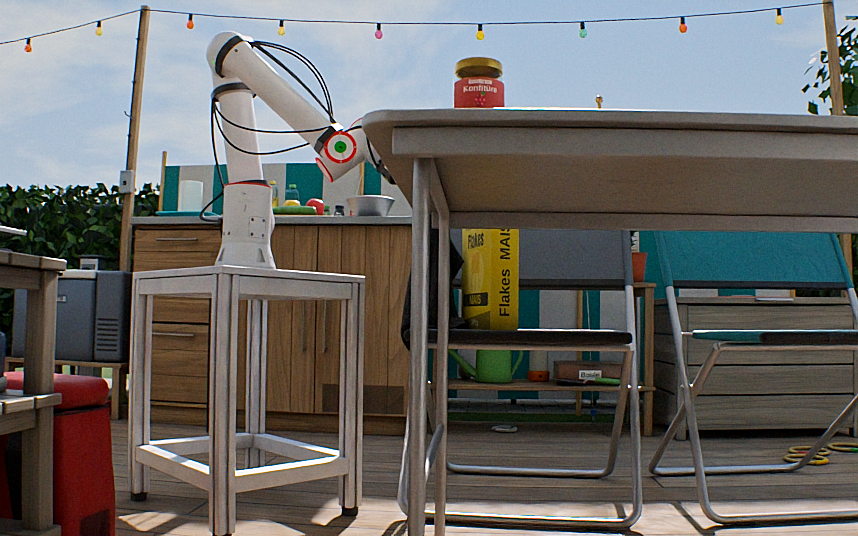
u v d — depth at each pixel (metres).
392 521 1.535
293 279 1.485
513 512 1.621
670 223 1.401
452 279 1.732
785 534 1.384
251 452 1.848
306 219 2.747
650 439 2.637
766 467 1.981
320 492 1.781
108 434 1.203
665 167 0.984
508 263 1.545
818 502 1.625
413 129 0.806
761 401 2.589
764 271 1.824
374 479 1.952
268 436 1.825
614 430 1.772
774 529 1.423
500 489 1.853
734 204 1.271
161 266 2.812
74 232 3.852
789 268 1.829
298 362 2.731
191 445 1.711
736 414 2.593
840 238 3.264
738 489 1.796
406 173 1.073
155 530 1.382
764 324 2.613
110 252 3.839
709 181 1.070
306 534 1.417
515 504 1.695
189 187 3.205
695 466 1.541
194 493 1.705
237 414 2.786
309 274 1.513
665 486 1.859
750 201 1.234
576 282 1.809
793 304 2.729
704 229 1.395
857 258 3.524
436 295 1.635
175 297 2.796
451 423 3.077
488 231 1.553
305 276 1.505
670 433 1.804
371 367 2.706
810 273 1.820
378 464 2.163
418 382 0.835
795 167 0.949
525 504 1.695
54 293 1.026
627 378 1.587
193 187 3.212
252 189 1.611
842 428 2.775
